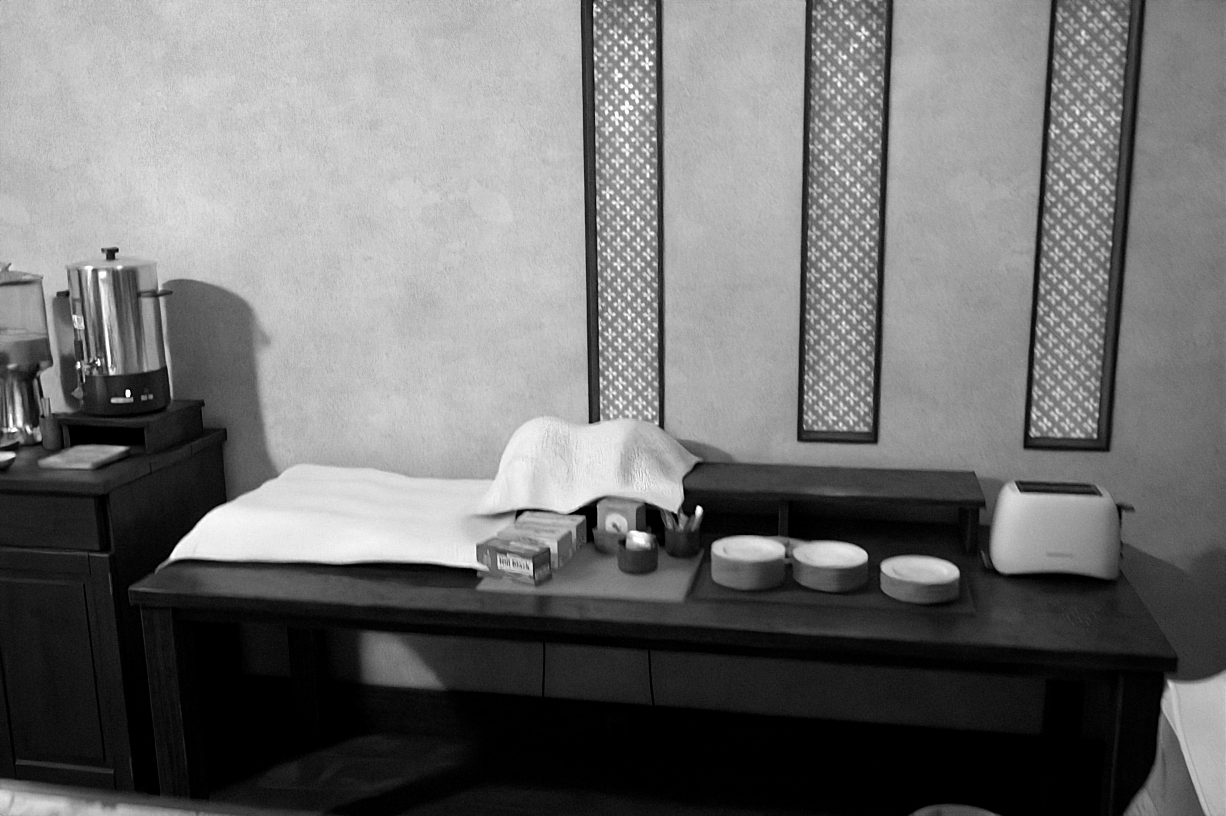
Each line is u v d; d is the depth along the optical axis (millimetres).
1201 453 2704
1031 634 2157
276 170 3009
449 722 3240
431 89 2882
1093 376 2787
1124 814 2153
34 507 2726
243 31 2947
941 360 2776
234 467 3220
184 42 2985
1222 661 2796
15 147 3144
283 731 3299
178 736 2540
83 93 3071
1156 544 2768
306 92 2948
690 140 2783
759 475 2772
